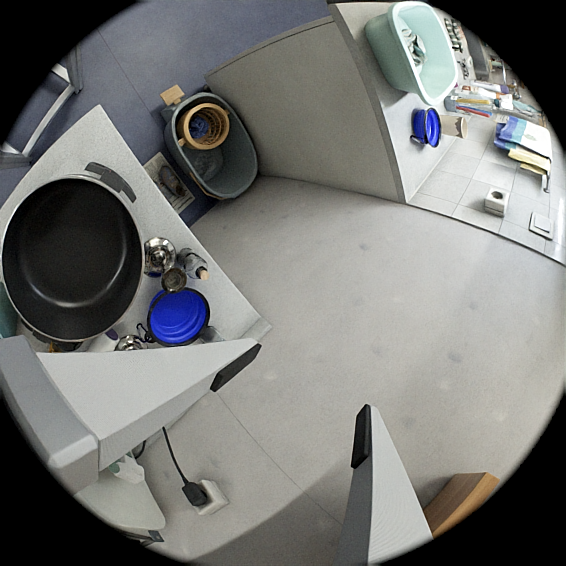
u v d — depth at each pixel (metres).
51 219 0.324
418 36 0.488
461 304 0.500
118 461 0.342
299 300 0.706
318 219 0.891
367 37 0.448
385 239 0.714
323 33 0.471
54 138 0.744
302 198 1.015
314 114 0.751
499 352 0.392
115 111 0.882
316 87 0.652
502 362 0.376
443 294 0.537
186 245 0.518
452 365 0.432
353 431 0.440
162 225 0.474
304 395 0.532
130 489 0.390
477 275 0.519
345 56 0.499
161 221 0.471
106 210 0.386
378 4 0.422
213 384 0.072
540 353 0.332
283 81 0.712
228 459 0.487
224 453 0.500
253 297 0.782
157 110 1.001
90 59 0.671
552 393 0.265
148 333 0.480
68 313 0.374
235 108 1.007
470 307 0.485
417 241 0.662
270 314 0.715
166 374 0.057
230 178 1.220
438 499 0.241
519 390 0.321
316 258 0.778
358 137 0.704
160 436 0.583
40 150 0.718
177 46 0.894
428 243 0.641
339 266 0.723
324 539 0.299
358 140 0.713
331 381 0.529
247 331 0.688
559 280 0.379
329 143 0.813
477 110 0.679
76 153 0.325
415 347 0.495
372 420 0.080
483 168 0.705
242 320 0.670
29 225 0.297
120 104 0.881
